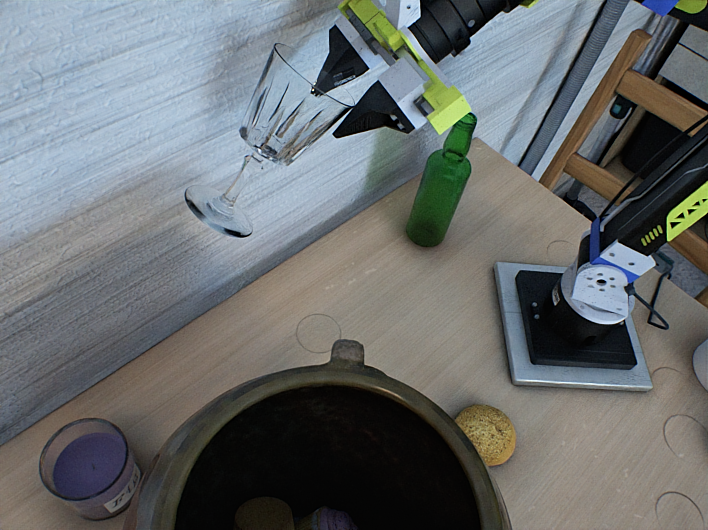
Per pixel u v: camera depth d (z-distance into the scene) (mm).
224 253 746
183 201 618
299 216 822
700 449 746
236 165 642
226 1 483
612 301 709
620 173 2045
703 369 796
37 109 427
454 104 458
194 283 743
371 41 530
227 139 602
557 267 869
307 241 893
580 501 687
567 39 1101
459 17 482
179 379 708
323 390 547
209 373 717
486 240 900
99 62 437
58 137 456
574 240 925
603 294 704
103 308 643
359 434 585
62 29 400
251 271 830
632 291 678
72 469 585
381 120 510
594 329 741
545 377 760
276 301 788
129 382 697
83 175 499
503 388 759
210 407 444
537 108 1249
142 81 477
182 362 721
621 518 682
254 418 551
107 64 443
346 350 432
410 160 962
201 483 541
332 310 792
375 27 499
